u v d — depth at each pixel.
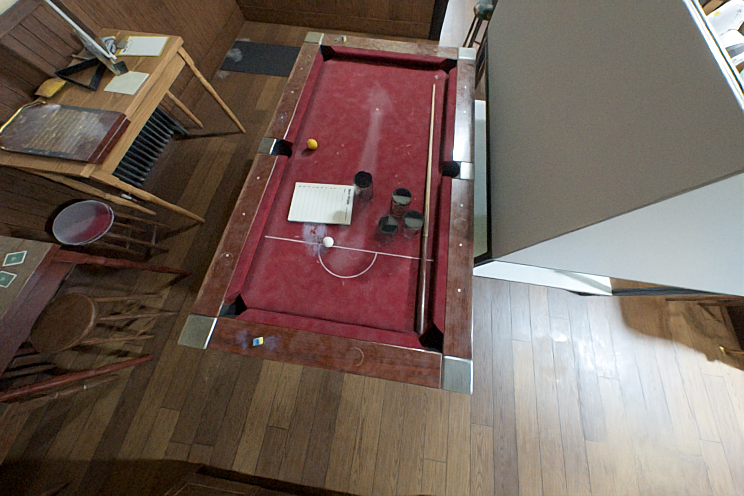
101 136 1.017
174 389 1.333
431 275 0.775
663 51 0.373
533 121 0.724
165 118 1.822
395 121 1.013
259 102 2.127
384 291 0.756
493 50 1.202
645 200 0.367
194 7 1.967
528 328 1.462
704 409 1.317
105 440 1.249
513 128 0.851
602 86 0.482
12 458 1.220
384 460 1.227
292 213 0.836
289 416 1.292
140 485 1.185
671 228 0.425
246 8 2.436
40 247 0.873
